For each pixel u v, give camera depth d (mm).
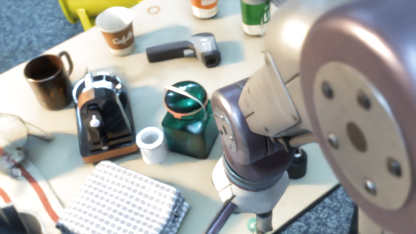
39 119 1111
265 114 331
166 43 1174
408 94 143
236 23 1249
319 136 212
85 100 902
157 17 1292
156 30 1261
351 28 158
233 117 376
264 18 1168
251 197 498
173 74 1159
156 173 993
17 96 1162
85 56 1225
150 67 1180
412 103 142
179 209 915
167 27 1264
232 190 501
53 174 1015
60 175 1012
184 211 917
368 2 163
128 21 1200
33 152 1055
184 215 929
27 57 2365
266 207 512
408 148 153
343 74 170
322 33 174
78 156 1037
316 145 999
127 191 888
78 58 1223
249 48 1189
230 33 1228
